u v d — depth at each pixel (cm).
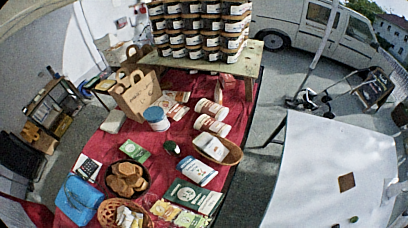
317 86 225.1
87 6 129.4
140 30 287.7
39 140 118.8
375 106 195.6
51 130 150.7
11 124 85.2
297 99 195.2
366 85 176.5
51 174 120.9
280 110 190.6
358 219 35.7
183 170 60.4
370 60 196.6
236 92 101.4
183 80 110.4
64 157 141.8
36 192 92.2
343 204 51.1
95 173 63.1
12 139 79.6
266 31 258.1
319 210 52.7
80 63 189.1
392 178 49.0
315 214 51.5
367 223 31.8
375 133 81.6
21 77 90.1
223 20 52.2
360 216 39.6
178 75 114.6
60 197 42.6
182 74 115.3
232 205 117.4
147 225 46.4
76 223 34.3
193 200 54.1
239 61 75.0
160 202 54.3
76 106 194.1
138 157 66.3
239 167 143.9
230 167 69.1
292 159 76.4
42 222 41.9
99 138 78.6
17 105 94.2
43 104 121.4
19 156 85.2
